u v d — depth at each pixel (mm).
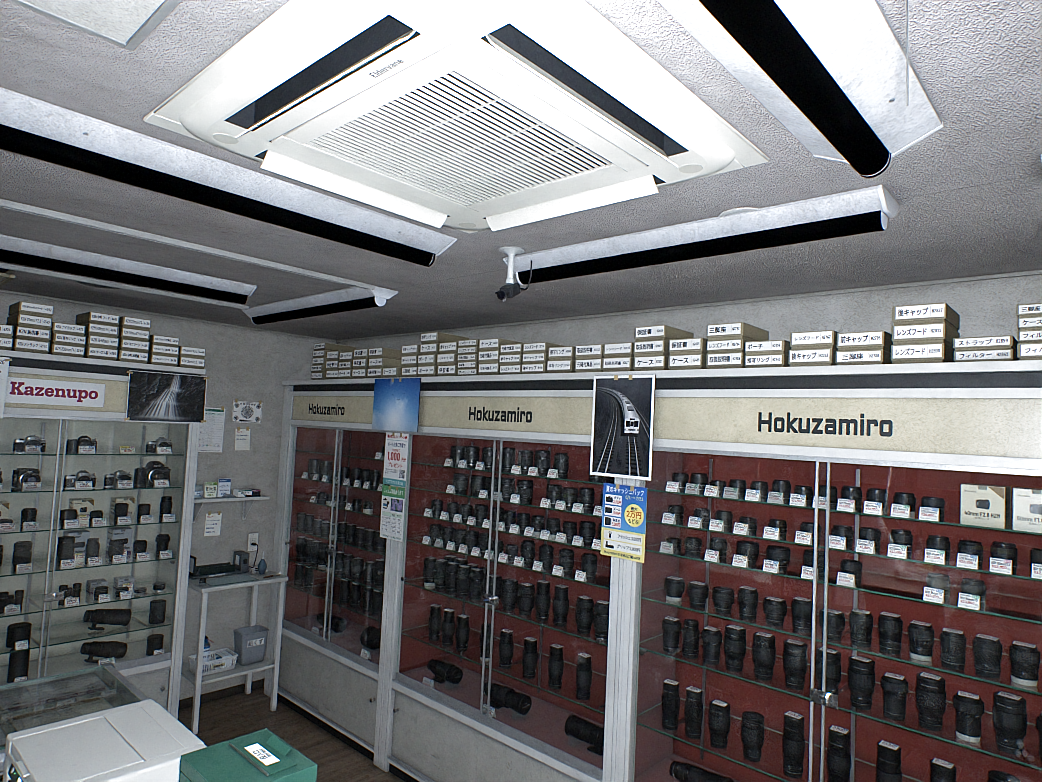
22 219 2202
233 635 4506
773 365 2347
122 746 1613
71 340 3408
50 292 3586
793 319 2752
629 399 2693
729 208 1765
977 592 1971
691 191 1657
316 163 1508
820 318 2678
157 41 1104
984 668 1931
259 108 1343
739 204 1731
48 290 3527
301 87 1229
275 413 4733
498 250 2294
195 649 4321
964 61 1047
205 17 1030
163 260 2696
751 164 1458
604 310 3311
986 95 1144
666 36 1021
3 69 1221
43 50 1149
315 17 1000
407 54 1045
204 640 4114
